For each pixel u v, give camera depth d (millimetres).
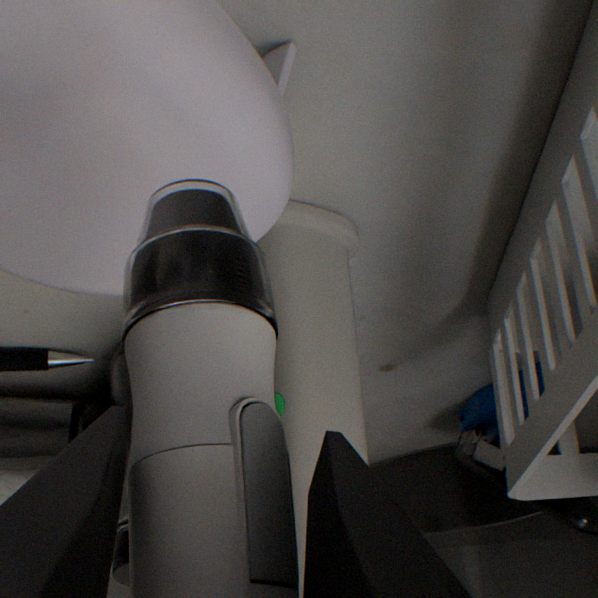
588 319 189
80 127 127
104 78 119
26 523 63
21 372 347
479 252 267
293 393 227
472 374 356
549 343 225
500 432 280
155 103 125
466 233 257
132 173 139
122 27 111
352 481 72
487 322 312
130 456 89
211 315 86
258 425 84
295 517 219
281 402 229
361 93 198
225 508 80
